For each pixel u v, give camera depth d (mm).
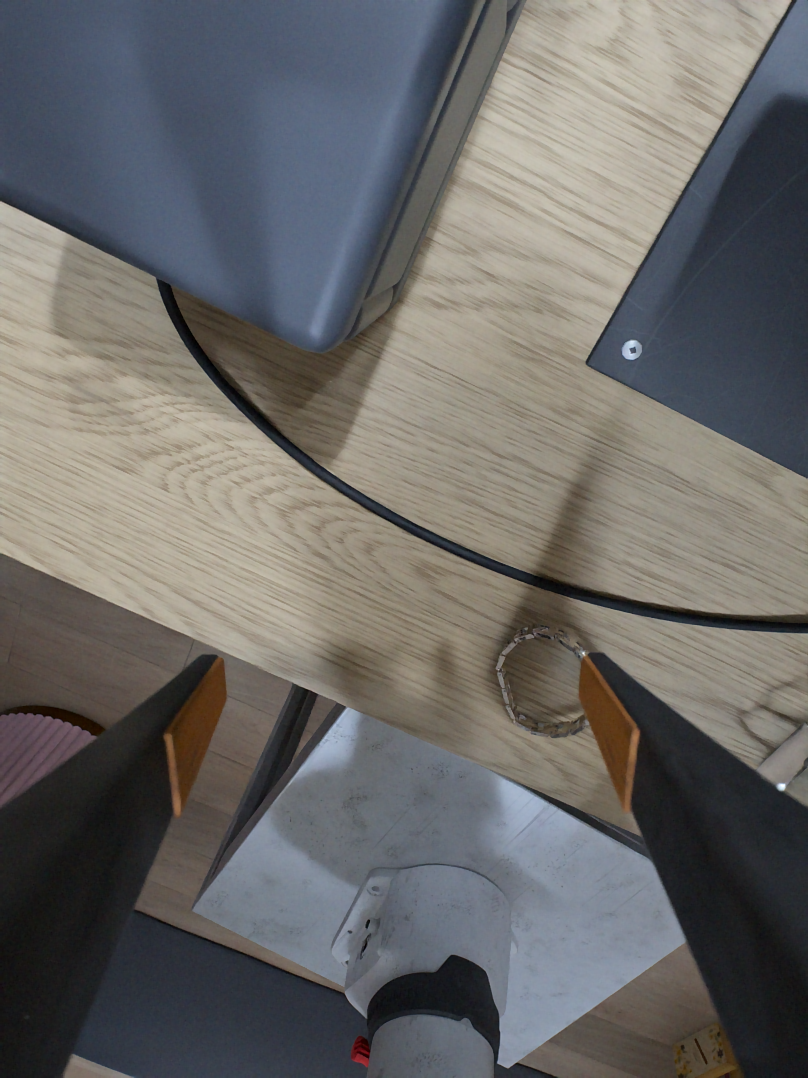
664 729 105
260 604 387
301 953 792
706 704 384
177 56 162
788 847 77
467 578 366
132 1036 2325
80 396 345
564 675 386
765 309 290
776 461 317
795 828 81
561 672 385
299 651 398
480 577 365
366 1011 669
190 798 1810
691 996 1934
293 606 385
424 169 199
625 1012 1996
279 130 166
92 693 1691
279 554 372
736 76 261
